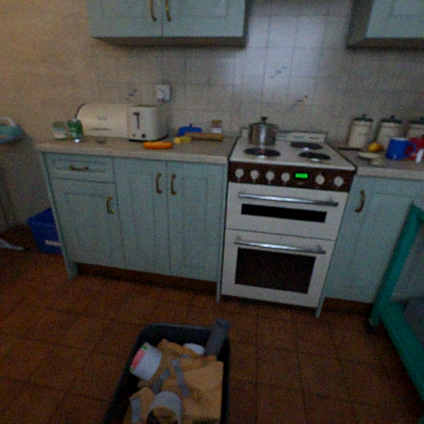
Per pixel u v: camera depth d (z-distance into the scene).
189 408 0.662
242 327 1.479
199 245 1.507
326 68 1.524
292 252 1.384
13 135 1.898
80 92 1.843
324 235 1.313
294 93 1.607
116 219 1.530
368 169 1.144
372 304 1.540
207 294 1.707
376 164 1.144
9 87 1.918
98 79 1.776
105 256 1.663
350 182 1.189
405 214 1.230
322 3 1.405
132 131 1.468
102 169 1.414
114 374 1.216
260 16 1.476
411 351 1.117
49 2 1.640
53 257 2.016
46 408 1.081
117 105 1.659
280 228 1.339
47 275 1.826
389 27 1.166
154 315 1.538
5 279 1.777
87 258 1.697
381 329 1.490
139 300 1.642
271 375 1.234
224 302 1.648
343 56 1.486
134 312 1.554
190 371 0.738
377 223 1.272
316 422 1.063
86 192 1.490
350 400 1.143
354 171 1.187
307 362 1.297
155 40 1.455
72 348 1.329
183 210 1.437
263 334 1.440
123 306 1.593
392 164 1.203
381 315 1.332
